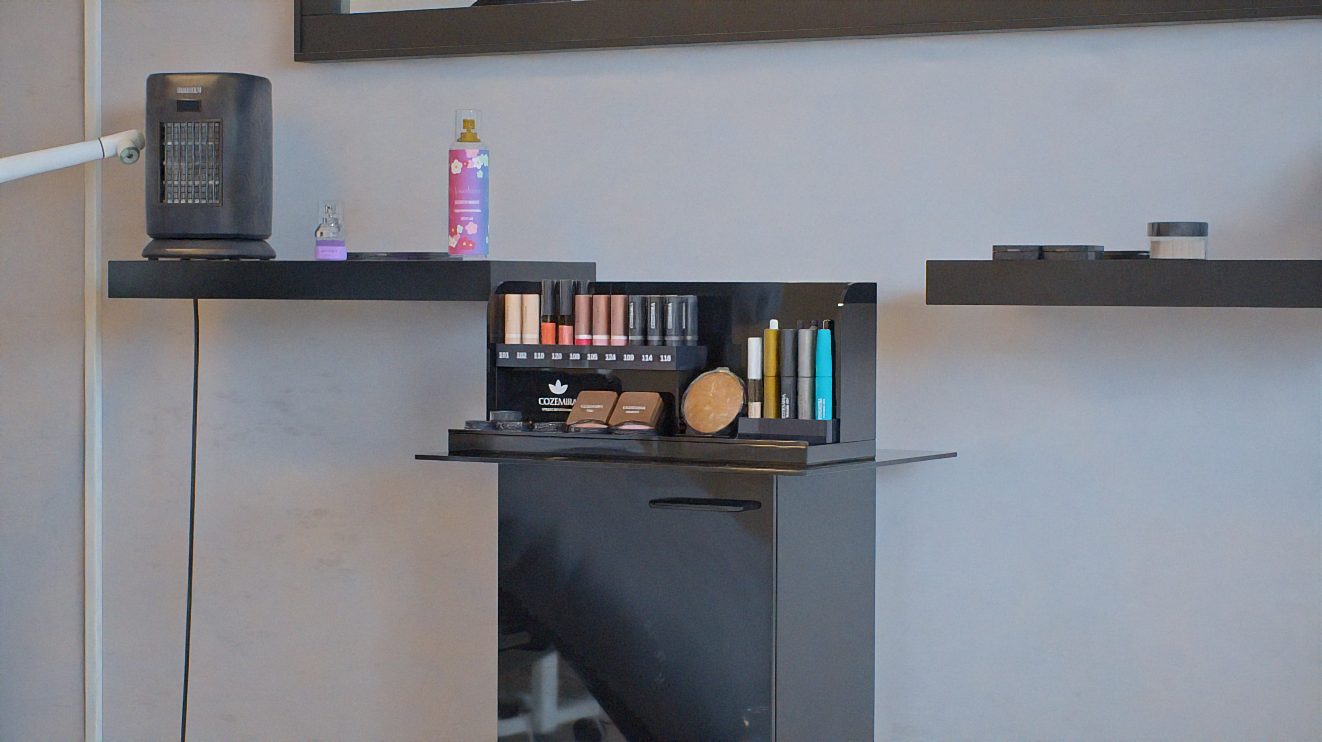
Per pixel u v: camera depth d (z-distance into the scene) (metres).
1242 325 3.167
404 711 3.763
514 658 3.211
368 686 3.792
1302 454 3.136
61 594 4.065
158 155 3.667
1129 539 3.241
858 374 3.115
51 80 4.054
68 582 4.058
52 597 4.074
